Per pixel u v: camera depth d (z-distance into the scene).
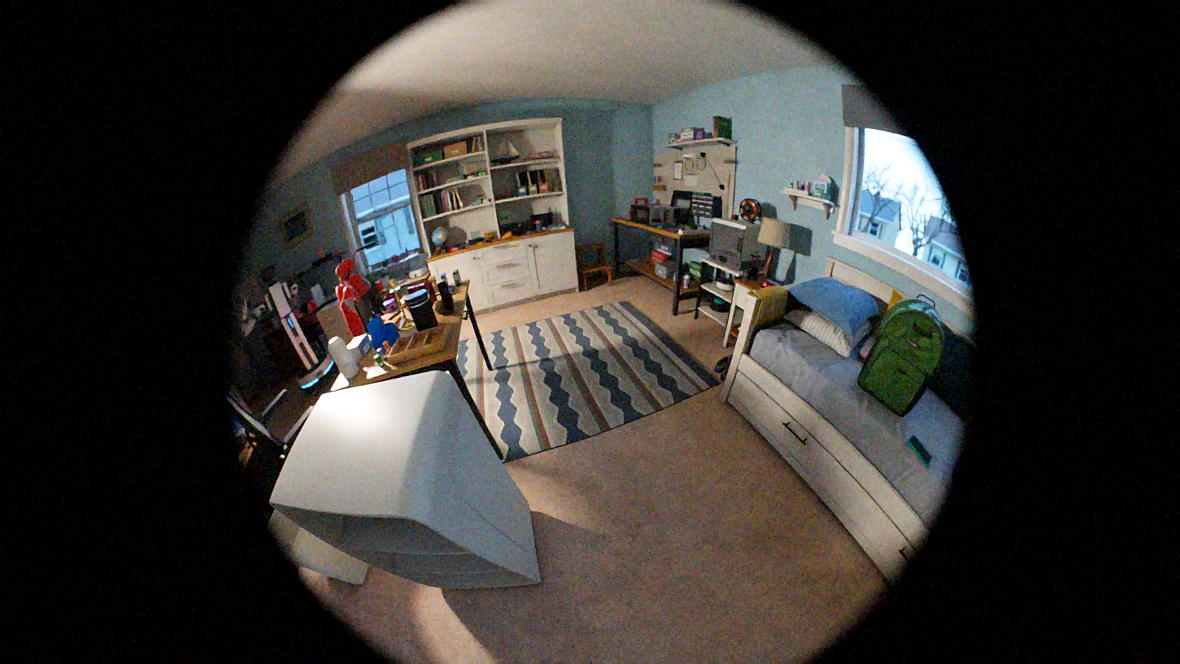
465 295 1.324
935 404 0.583
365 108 0.927
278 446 0.480
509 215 2.669
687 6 0.504
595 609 0.692
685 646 0.523
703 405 1.562
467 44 0.731
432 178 1.920
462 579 0.716
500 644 0.535
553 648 0.547
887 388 0.636
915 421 0.566
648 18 0.673
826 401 0.873
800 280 1.686
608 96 2.125
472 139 2.010
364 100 0.813
